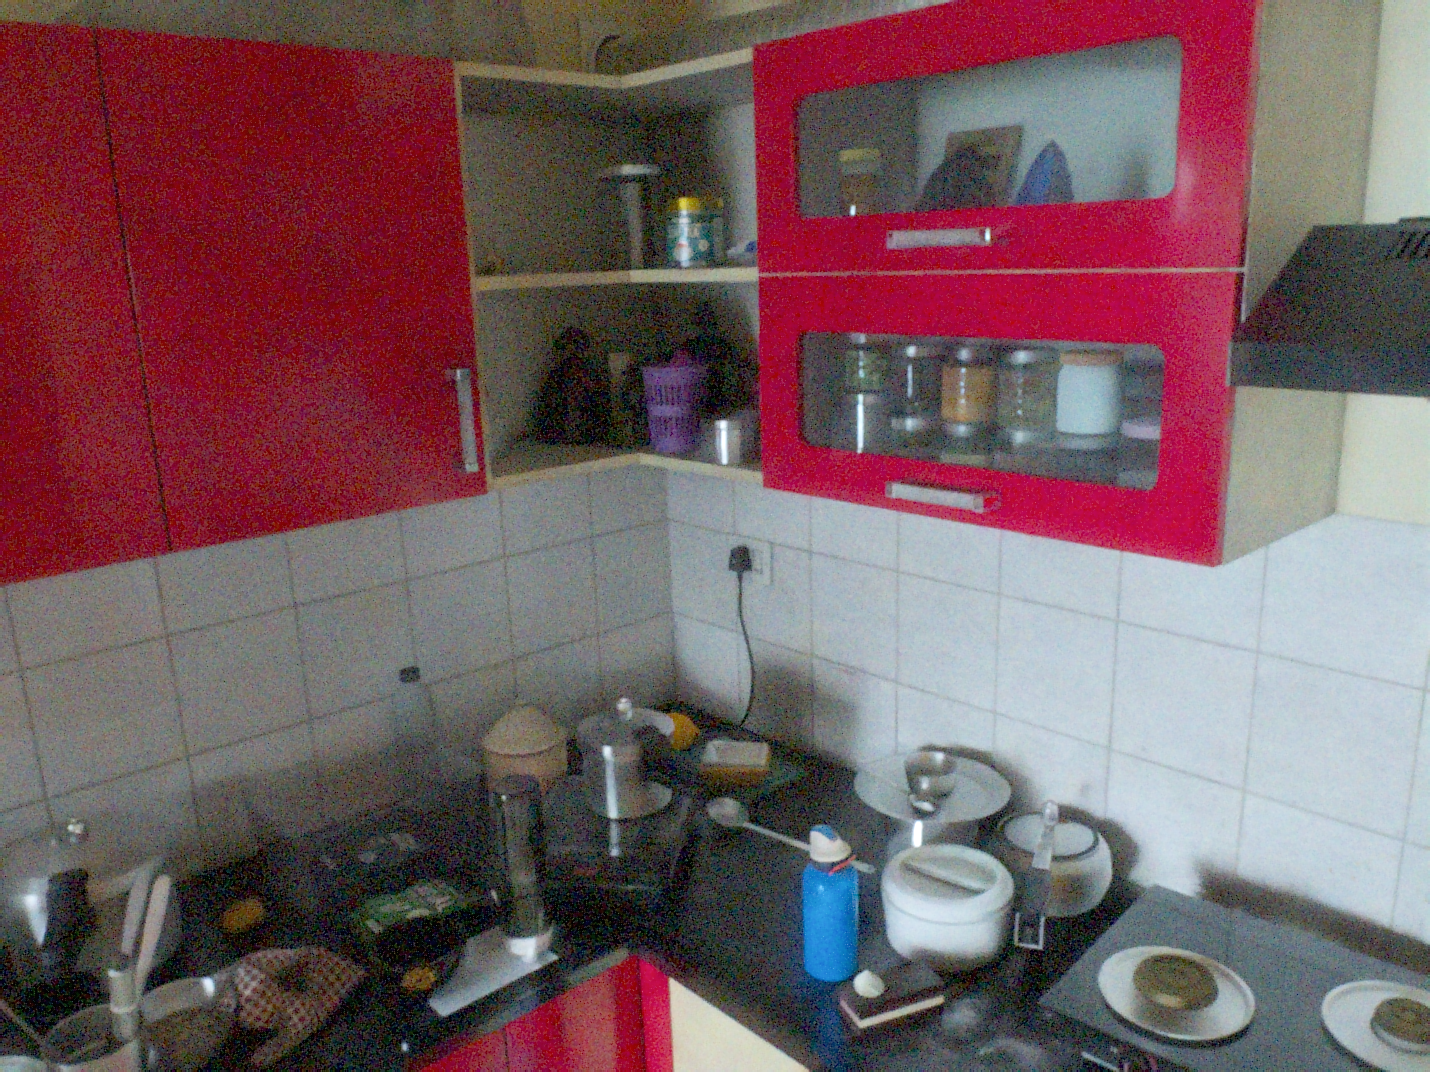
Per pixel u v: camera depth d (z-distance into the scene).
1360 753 1.401
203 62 1.300
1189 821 1.594
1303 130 1.136
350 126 1.430
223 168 1.335
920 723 1.934
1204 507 1.154
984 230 1.238
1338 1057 1.172
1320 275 0.986
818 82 1.416
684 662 2.391
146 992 1.493
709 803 1.888
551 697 2.212
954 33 1.261
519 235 1.990
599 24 2.034
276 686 1.827
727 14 1.955
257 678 1.804
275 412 1.426
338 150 1.425
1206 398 1.131
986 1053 1.332
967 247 1.303
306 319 1.433
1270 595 1.448
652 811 1.814
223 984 1.415
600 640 2.273
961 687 1.854
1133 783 1.650
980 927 1.460
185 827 1.762
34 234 1.213
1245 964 1.333
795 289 1.513
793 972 1.498
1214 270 1.120
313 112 1.396
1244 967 1.327
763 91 1.487
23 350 1.224
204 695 1.750
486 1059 1.461
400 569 1.946
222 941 1.605
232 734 1.790
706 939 1.578
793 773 2.068
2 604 1.539
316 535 1.833
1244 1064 1.169
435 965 1.416
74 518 1.287
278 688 1.830
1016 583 1.735
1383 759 1.382
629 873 1.646
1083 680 1.680
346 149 1.432
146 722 1.696
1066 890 1.573
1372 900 1.423
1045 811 1.632
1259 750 1.498
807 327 1.510
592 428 1.982
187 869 1.775
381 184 1.471
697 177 2.071
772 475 1.614
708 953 1.546
